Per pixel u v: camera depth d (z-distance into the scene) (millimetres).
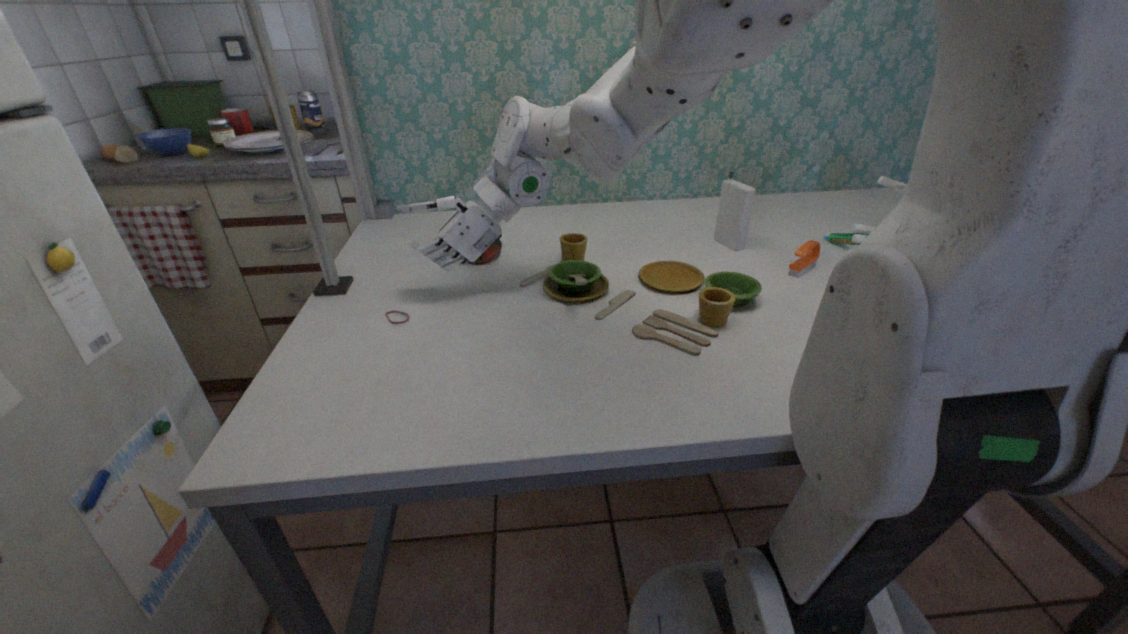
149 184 1465
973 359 389
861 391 424
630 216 1279
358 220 1578
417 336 822
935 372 378
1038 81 314
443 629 1181
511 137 776
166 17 1722
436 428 639
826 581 603
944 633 1154
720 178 1372
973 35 348
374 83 1159
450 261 888
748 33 343
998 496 1471
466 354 776
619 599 1234
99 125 1527
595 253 1089
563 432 629
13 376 612
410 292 952
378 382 721
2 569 587
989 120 348
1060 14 293
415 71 1155
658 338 795
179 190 1482
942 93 383
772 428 629
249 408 678
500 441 618
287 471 583
